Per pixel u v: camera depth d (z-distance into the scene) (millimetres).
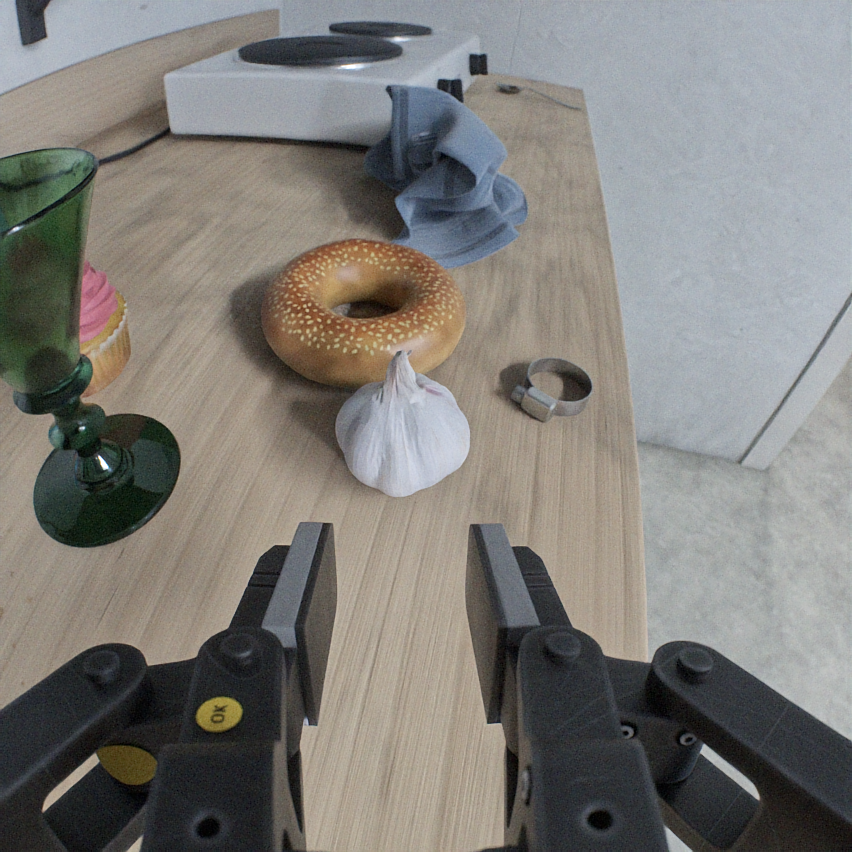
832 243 966
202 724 52
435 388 196
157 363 243
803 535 1330
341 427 191
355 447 182
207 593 170
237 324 270
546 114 648
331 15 821
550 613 86
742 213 974
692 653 67
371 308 290
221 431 219
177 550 179
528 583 95
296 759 69
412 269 263
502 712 78
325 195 389
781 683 1030
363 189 403
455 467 199
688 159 921
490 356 273
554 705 60
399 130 336
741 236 1010
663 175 956
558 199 431
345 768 138
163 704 59
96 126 484
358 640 166
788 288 1069
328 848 121
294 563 90
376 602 177
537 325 297
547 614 86
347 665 160
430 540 196
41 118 401
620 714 64
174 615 162
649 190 985
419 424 182
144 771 57
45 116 405
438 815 132
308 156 448
